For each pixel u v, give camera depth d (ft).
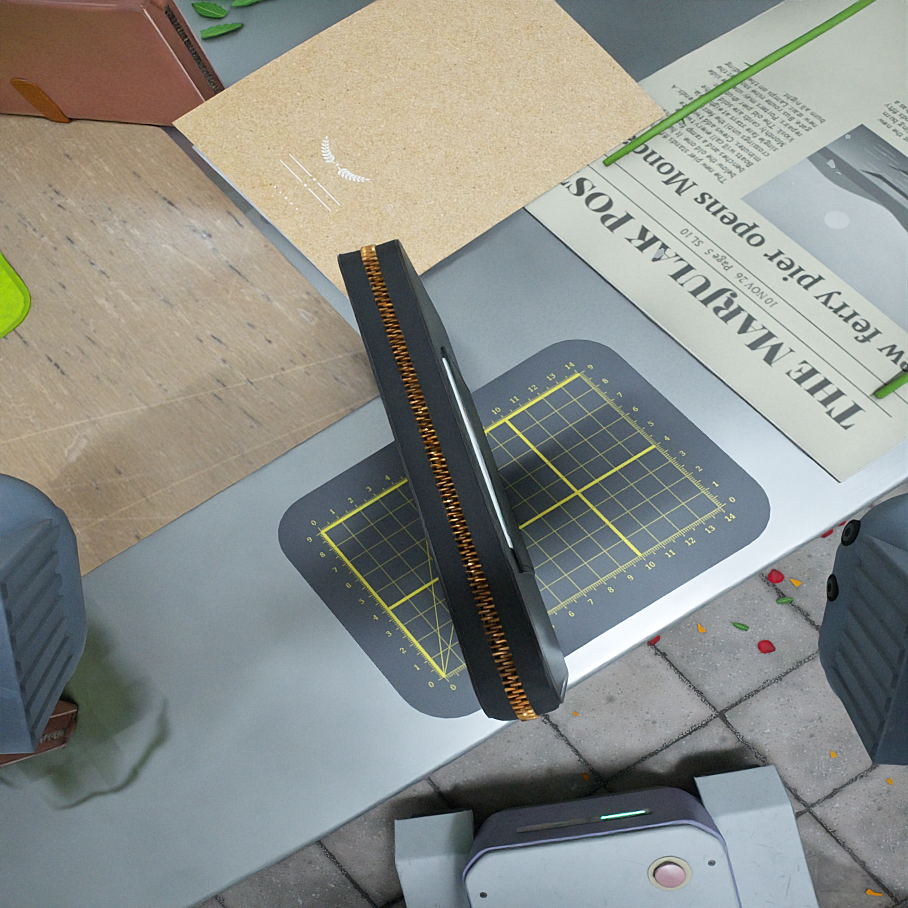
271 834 1.034
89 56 1.089
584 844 2.806
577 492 1.067
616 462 1.069
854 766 3.439
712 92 1.125
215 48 1.331
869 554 0.434
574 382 1.102
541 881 2.796
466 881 2.834
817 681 3.545
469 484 0.752
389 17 1.115
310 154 1.128
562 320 1.135
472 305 1.159
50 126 1.339
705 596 1.026
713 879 2.717
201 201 1.257
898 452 1.032
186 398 1.185
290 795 1.042
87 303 1.244
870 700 0.407
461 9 1.123
